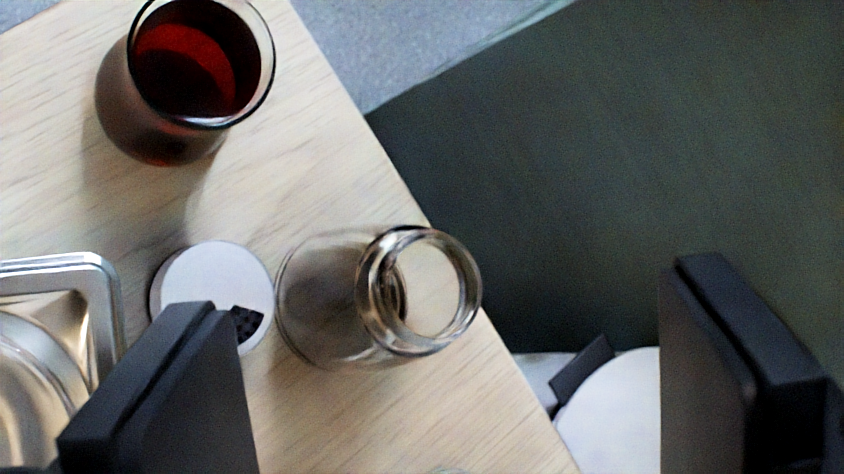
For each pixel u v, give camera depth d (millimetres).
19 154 370
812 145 700
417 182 1226
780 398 72
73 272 276
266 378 401
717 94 754
